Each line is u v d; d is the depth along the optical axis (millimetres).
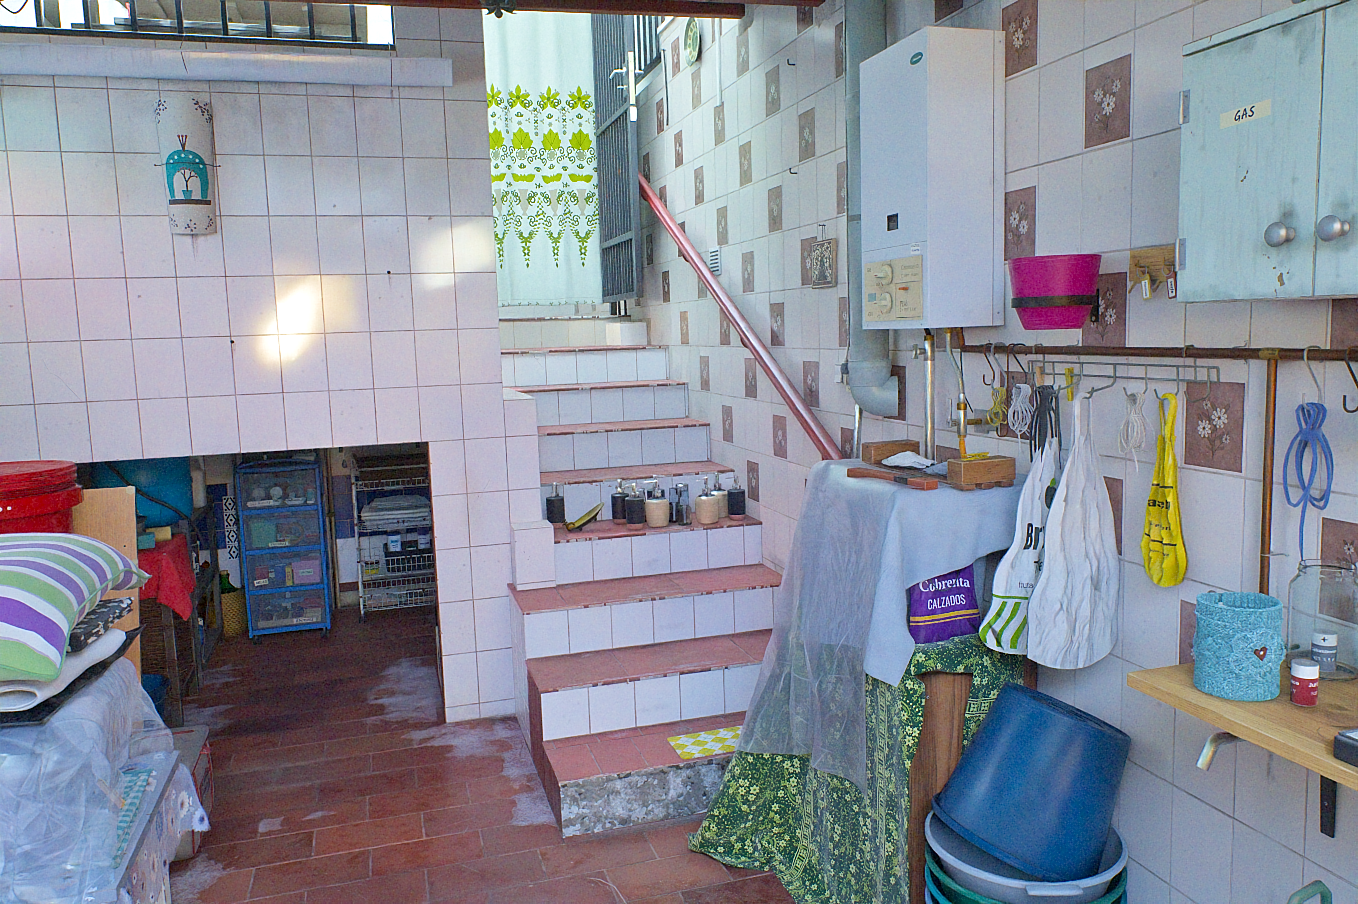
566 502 4106
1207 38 1529
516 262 5755
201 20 5933
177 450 3473
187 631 4155
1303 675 1421
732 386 4253
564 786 2924
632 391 4777
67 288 3326
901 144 2402
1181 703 1480
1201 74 1544
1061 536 2011
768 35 3643
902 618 2202
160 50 3227
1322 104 1355
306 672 4487
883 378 2869
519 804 3159
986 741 2057
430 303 3667
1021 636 2126
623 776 2975
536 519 3864
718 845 2808
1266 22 1429
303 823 3082
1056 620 2006
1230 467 1792
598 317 5764
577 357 4996
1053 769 1953
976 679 2232
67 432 3370
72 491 2861
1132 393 1949
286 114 3463
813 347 3447
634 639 3597
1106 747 1964
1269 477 1674
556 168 5745
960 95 2303
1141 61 1930
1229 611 1449
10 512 2691
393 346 3645
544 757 3206
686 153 4642
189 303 3436
